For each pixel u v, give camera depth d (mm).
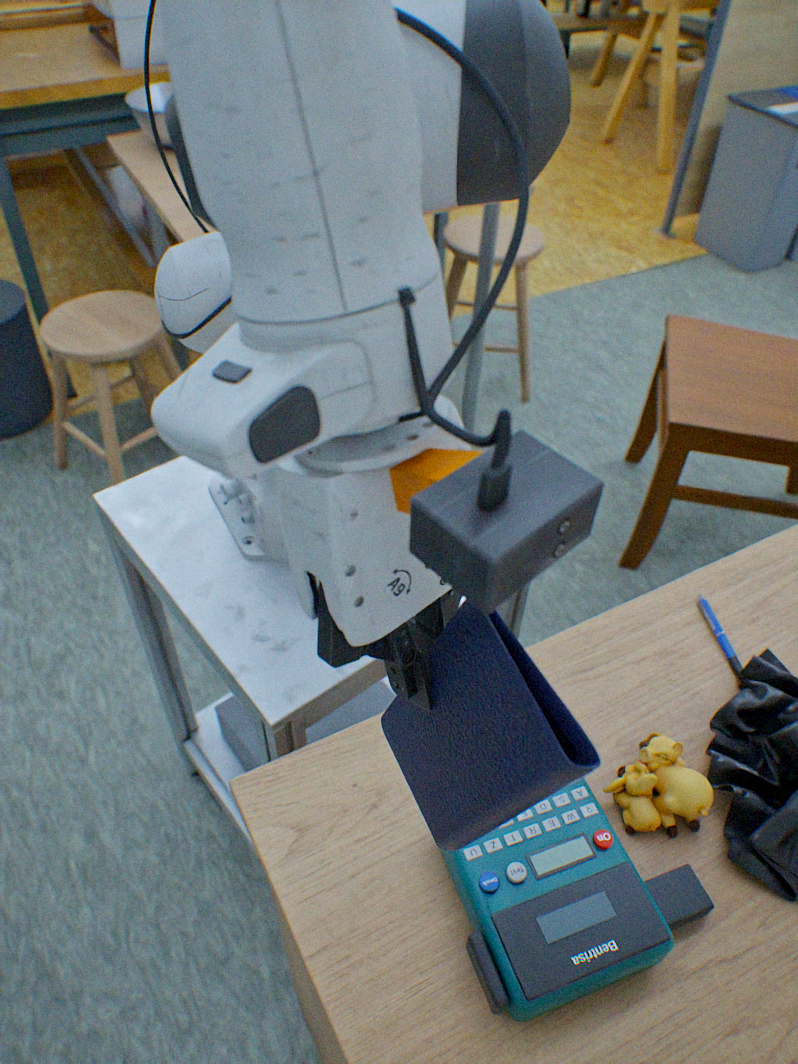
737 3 2729
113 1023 1215
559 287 2947
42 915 1326
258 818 703
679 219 3430
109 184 2876
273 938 1315
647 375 2548
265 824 699
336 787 726
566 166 3828
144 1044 1197
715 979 618
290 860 677
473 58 328
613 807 720
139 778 1511
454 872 643
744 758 736
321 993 604
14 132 1855
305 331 296
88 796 1481
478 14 327
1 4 2375
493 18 326
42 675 1668
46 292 2812
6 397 2139
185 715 1382
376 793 723
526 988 562
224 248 697
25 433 2241
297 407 297
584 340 2686
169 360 1912
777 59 2984
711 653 848
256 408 287
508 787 389
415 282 300
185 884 1373
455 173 358
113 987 1252
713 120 3032
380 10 258
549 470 317
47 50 2006
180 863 1398
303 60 247
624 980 616
